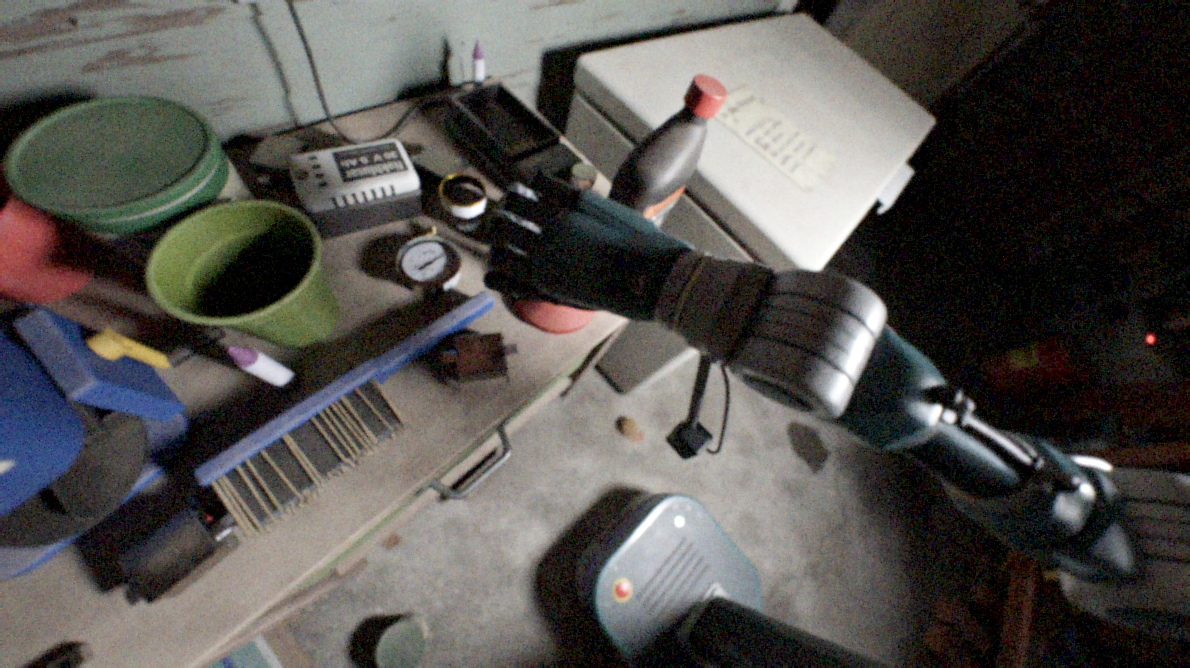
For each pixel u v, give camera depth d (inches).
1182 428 54.33
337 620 32.25
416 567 35.80
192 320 9.14
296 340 12.60
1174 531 7.68
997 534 9.20
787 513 49.43
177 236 10.06
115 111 10.46
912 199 102.54
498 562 37.99
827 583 46.61
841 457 55.99
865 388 7.45
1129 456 45.14
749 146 24.31
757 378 7.72
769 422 55.08
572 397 48.26
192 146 10.71
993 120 92.77
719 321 8.09
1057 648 38.08
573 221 8.85
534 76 26.96
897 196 100.40
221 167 11.42
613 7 26.95
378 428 12.04
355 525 11.68
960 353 76.92
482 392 14.76
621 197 15.37
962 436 7.72
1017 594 43.40
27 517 8.81
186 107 11.15
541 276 9.43
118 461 9.94
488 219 17.23
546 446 44.63
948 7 62.07
